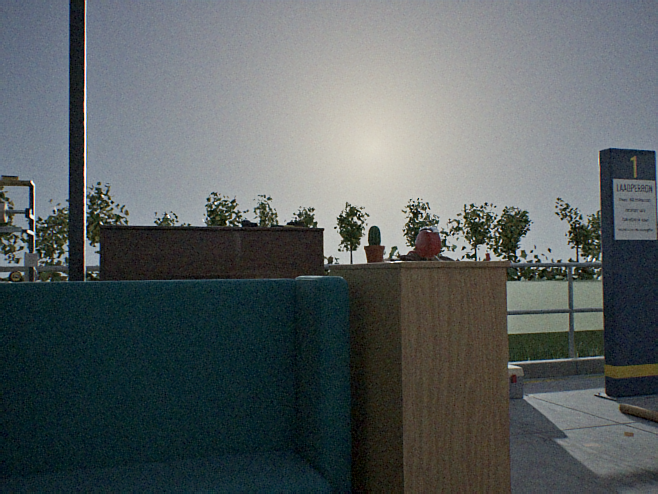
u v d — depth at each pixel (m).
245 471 2.259
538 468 2.888
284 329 2.548
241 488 2.086
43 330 2.269
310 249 4.270
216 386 2.455
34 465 2.243
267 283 2.535
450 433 2.149
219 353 2.463
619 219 4.472
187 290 2.433
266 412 2.511
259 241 4.163
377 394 2.314
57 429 2.271
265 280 2.537
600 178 4.560
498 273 2.232
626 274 4.474
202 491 2.055
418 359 2.122
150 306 2.388
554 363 5.394
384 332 2.252
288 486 2.115
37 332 2.263
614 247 4.450
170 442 2.392
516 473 2.820
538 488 2.622
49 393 2.268
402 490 2.097
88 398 2.307
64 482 2.150
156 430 2.377
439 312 2.154
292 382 2.550
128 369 2.356
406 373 2.107
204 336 2.447
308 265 4.262
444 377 2.150
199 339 2.441
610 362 4.465
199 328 2.442
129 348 2.360
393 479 2.175
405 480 2.091
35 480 2.180
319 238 4.294
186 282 2.438
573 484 2.666
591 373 5.510
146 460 2.362
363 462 2.451
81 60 4.179
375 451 2.333
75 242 4.125
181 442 2.405
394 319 2.168
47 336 2.272
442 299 2.159
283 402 2.535
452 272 2.175
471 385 2.181
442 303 2.158
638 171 4.542
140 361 2.370
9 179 3.933
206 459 2.403
